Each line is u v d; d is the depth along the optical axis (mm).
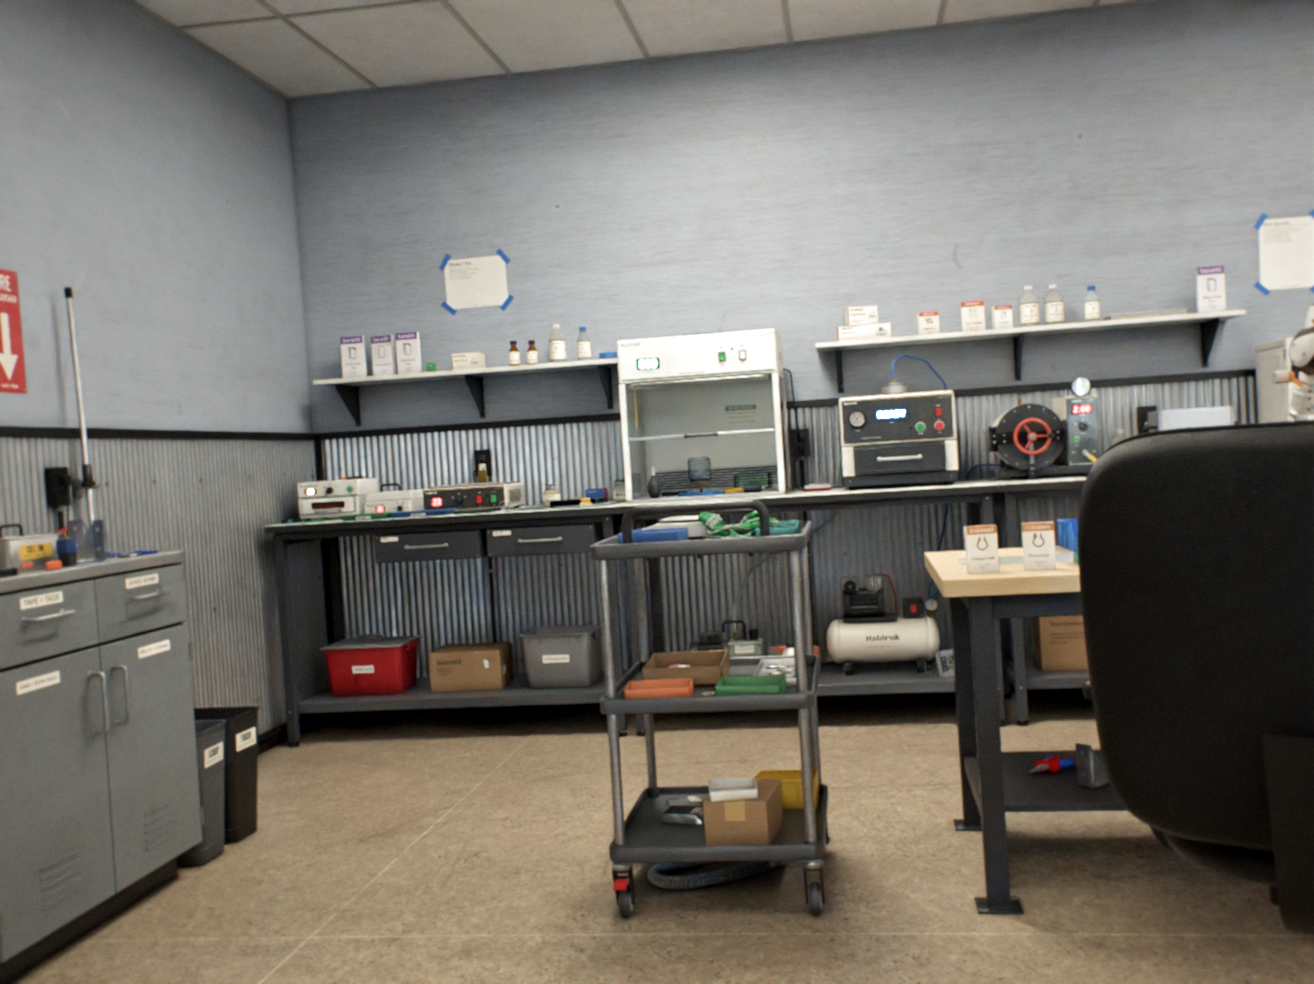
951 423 4874
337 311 5800
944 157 5373
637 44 5319
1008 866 3229
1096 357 5311
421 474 5750
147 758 3347
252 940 3049
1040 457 4900
